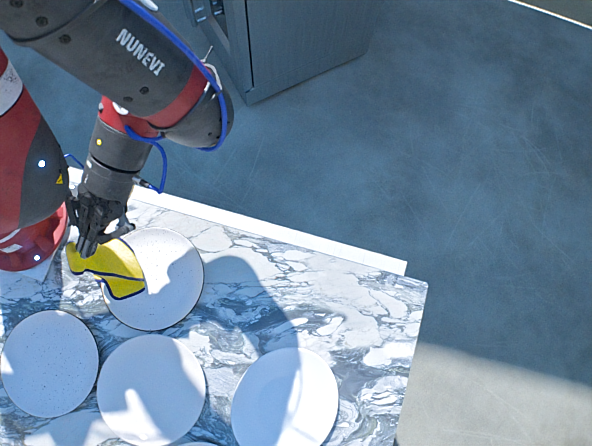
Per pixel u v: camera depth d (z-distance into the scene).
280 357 0.763
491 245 1.757
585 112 1.945
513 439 1.550
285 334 0.793
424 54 2.005
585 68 2.016
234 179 1.814
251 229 0.849
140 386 0.756
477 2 2.106
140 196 0.863
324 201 1.795
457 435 1.555
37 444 0.729
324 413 0.743
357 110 1.913
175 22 2.030
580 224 1.789
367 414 0.757
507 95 1.955
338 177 1.824
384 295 0.815
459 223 1.780
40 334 0.775
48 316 0.778
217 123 0.457
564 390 1.600
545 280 1.720
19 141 0.445
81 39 0.290
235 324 0.796
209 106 0.426
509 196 1.817
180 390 0.756
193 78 0.394
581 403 1.586
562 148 1.887
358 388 0.769
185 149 1.847
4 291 0.803
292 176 1.822
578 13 2.039
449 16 2.073
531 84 1.977
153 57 0.341
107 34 0.299
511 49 2.030
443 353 1.637
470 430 1.560
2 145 0.432
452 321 1.670
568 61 2.023
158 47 0.341
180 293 0.802
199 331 0.791
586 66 2.020
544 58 2.022
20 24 0.264
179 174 1.816
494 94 1.954
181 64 0.371
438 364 1.625
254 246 0.837
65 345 0.771
